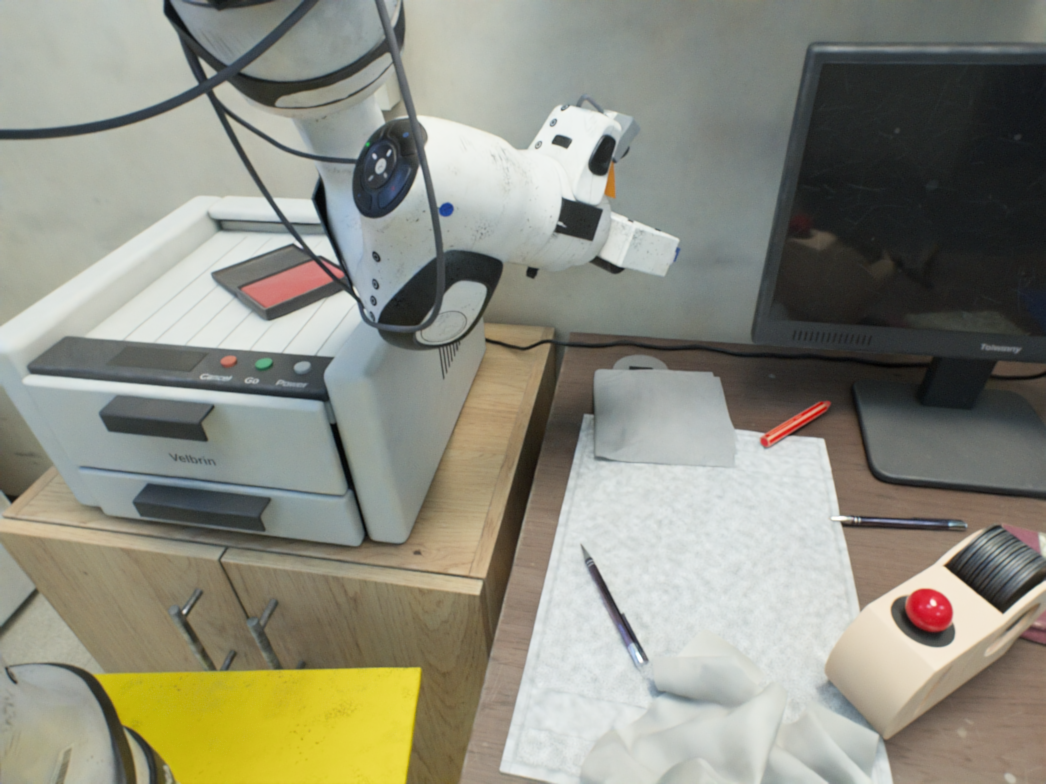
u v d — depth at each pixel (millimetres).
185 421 584
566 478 747
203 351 645
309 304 740
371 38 322
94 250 1121
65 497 788
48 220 1100
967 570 502
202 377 611
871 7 730
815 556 647
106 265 749
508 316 1059
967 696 538
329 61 317
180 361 632
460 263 473
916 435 765
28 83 957
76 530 749
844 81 568
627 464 756
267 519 695
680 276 965
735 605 606
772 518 686
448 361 798
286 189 989
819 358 912
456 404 850
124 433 608
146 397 612
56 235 1116
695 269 954
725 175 867
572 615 603
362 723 547
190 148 975
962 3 714
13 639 1424
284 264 810
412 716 550
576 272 990
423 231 447
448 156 428
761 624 590
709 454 760
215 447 638
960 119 570
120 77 927
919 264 653
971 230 625
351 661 796
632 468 750
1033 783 486
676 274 964
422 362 705
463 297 493
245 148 960
